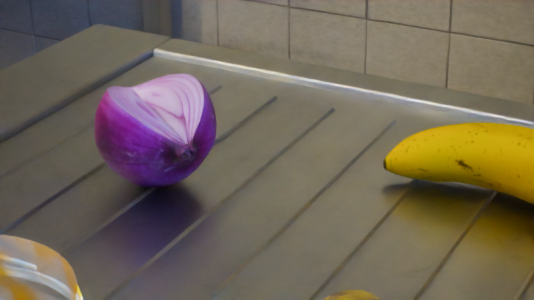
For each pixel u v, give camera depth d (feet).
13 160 2.182
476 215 1.942
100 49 2.699
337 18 6.172
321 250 1.851
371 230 1.898
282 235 1.899
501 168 1.953
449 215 1.956
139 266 1.799
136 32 2.810
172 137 1.939
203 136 1.979
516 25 5.661
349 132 2.283
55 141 2.245
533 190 1.915
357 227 1.921
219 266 1.809
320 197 2.024
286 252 1.847
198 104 1.992
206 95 2.003
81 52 2.681
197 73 2.597
